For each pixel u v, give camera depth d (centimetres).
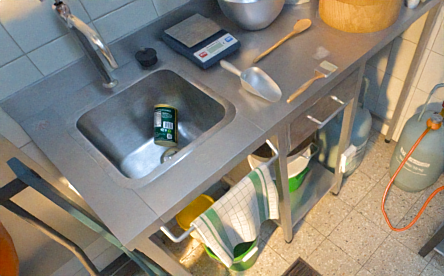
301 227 164.0
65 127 82.0
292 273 151.6
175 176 72.8
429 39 135.2
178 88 98.2
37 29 75.2
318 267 152.7
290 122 86.6
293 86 87.6
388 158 185.4
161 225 69.8
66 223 114.1
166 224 160.7
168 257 81.8
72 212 87.4
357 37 98.6
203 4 103.0
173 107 97.8
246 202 82.4
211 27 95.1
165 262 82.1
